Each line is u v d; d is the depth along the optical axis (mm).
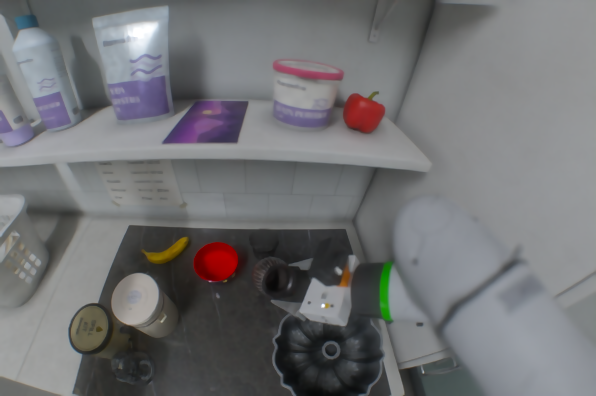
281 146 325
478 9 231
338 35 396
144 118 334
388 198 604
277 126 376
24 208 348
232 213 743
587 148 125
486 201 287
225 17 341
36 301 357
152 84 301
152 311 355
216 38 370
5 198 340
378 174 662
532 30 157
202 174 611
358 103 365
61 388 245
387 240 601
